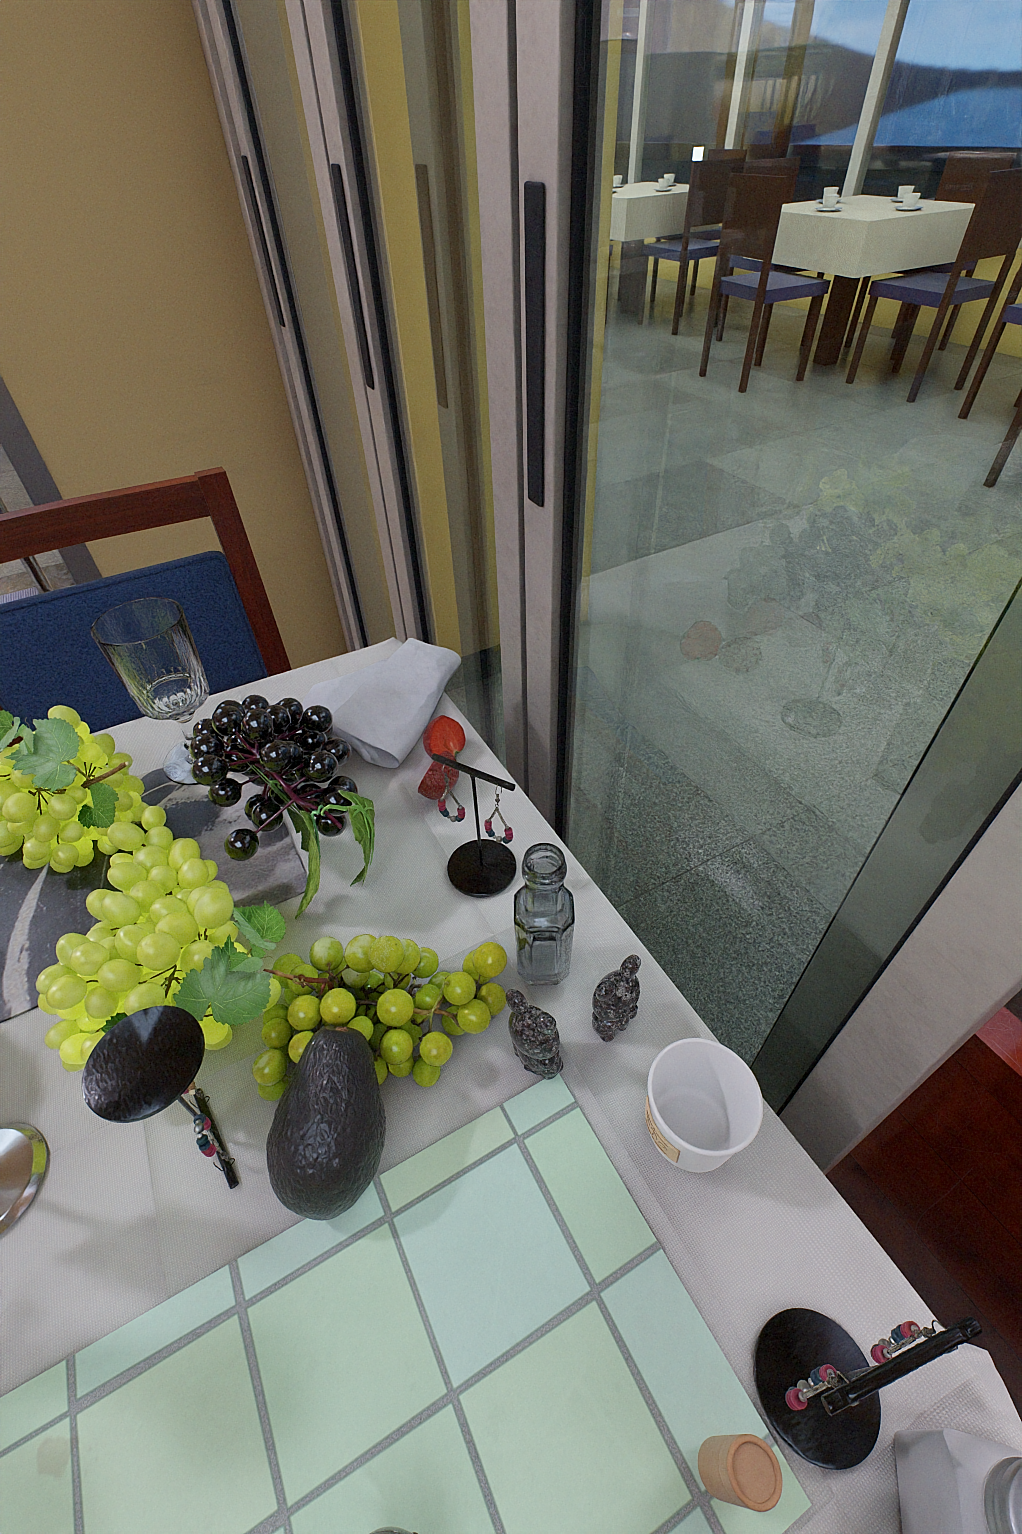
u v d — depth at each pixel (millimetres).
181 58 968
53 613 863
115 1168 411
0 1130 423
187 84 986
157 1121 430
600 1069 442
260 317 1198
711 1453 288
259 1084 429
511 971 494
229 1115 431
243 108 960
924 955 394
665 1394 327
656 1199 388
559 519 596
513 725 865
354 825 498
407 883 554
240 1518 304
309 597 1569
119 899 421
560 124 416
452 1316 352
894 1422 320
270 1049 422
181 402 1219
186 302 1137
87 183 999
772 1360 333
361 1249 374
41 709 914
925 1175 691
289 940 520
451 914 531
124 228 1047
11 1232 389
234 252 1127
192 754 501
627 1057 446
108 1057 342
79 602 871
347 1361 341
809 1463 311
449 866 559
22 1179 402
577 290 477
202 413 1245
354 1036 395
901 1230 762
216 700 729
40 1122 432
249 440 1310
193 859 469
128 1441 323
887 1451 313
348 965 448
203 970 403
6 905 552
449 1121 423
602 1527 298
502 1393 330
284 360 1217
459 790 627
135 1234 386
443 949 510
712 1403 324
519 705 821
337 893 550
